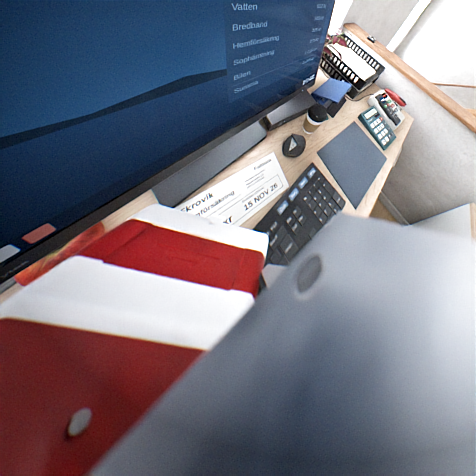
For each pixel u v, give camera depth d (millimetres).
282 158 470
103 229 257
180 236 94
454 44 2700
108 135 183
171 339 58
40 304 54
